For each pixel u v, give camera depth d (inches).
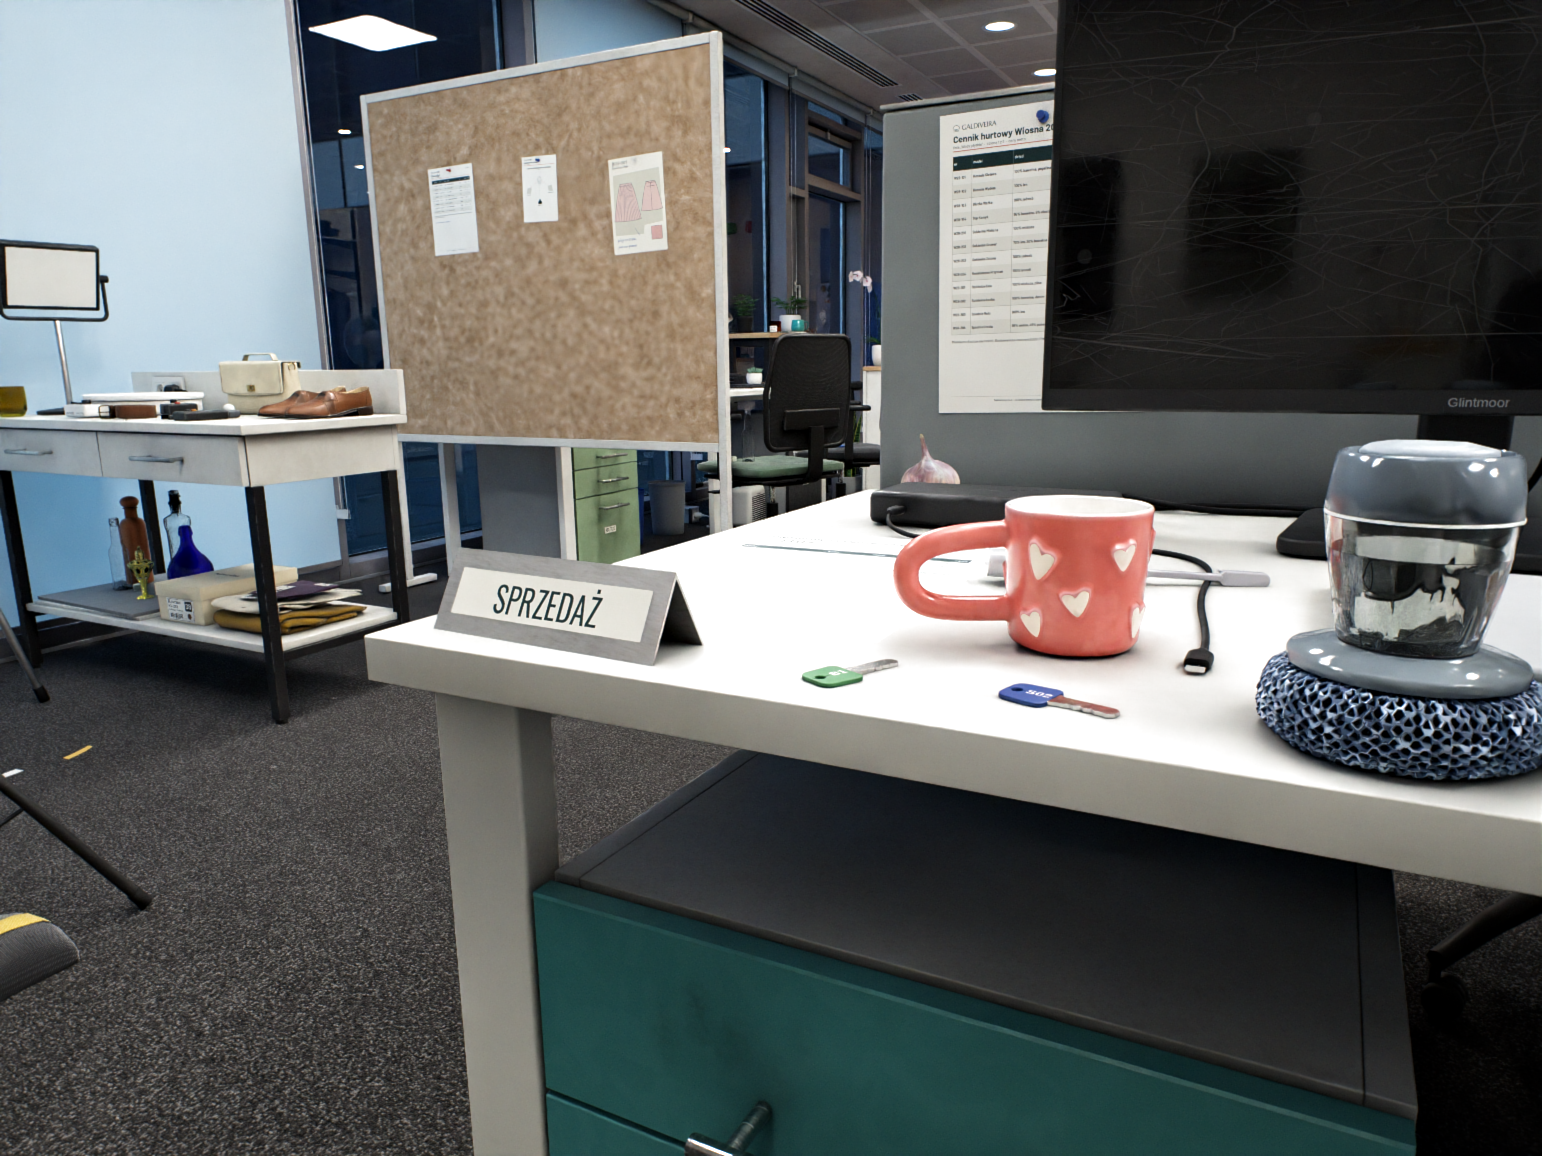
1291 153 29.47
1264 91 29.49
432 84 143.30
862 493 44.13
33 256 116.08
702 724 18.20
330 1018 56.41
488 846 23.08
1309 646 15.20
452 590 22.47
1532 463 34.58
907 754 16.43
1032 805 26.25
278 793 86.21
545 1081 23.95
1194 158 30.63
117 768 92.02
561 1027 22.81
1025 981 18.85
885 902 21.65
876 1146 19.41
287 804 84.03
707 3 231.25
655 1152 22.19
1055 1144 17.64
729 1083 20.83
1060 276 33.03
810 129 305.56
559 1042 22.93
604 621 20.24
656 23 227.86
